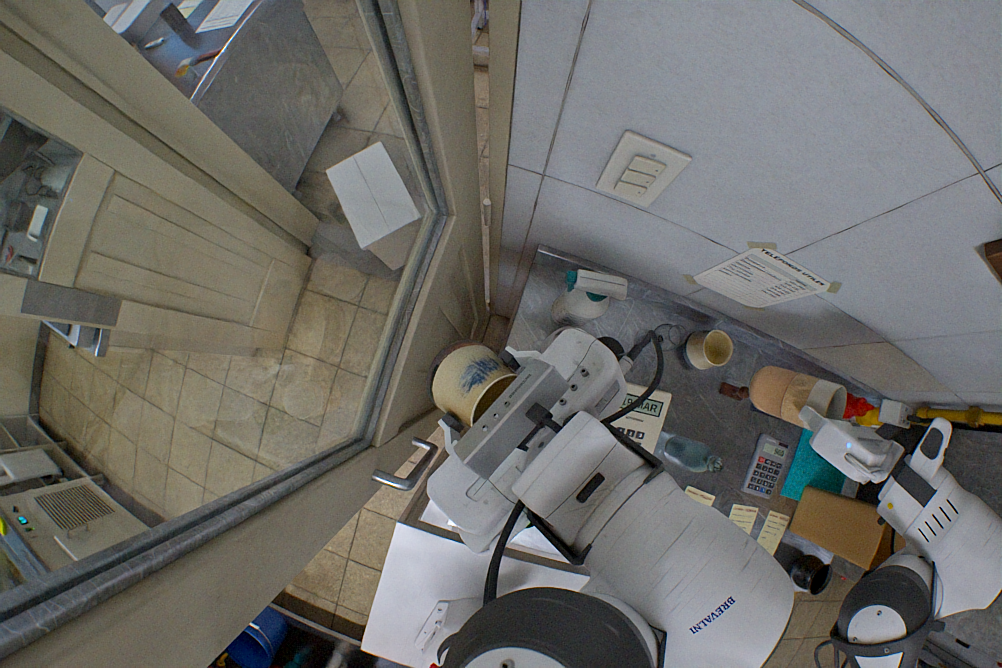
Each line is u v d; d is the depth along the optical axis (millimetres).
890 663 143
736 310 632
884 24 87
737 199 335
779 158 249
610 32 204
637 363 754
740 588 154
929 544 186
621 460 217
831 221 284
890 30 87
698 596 161
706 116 248
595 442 201
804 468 739
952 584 150
